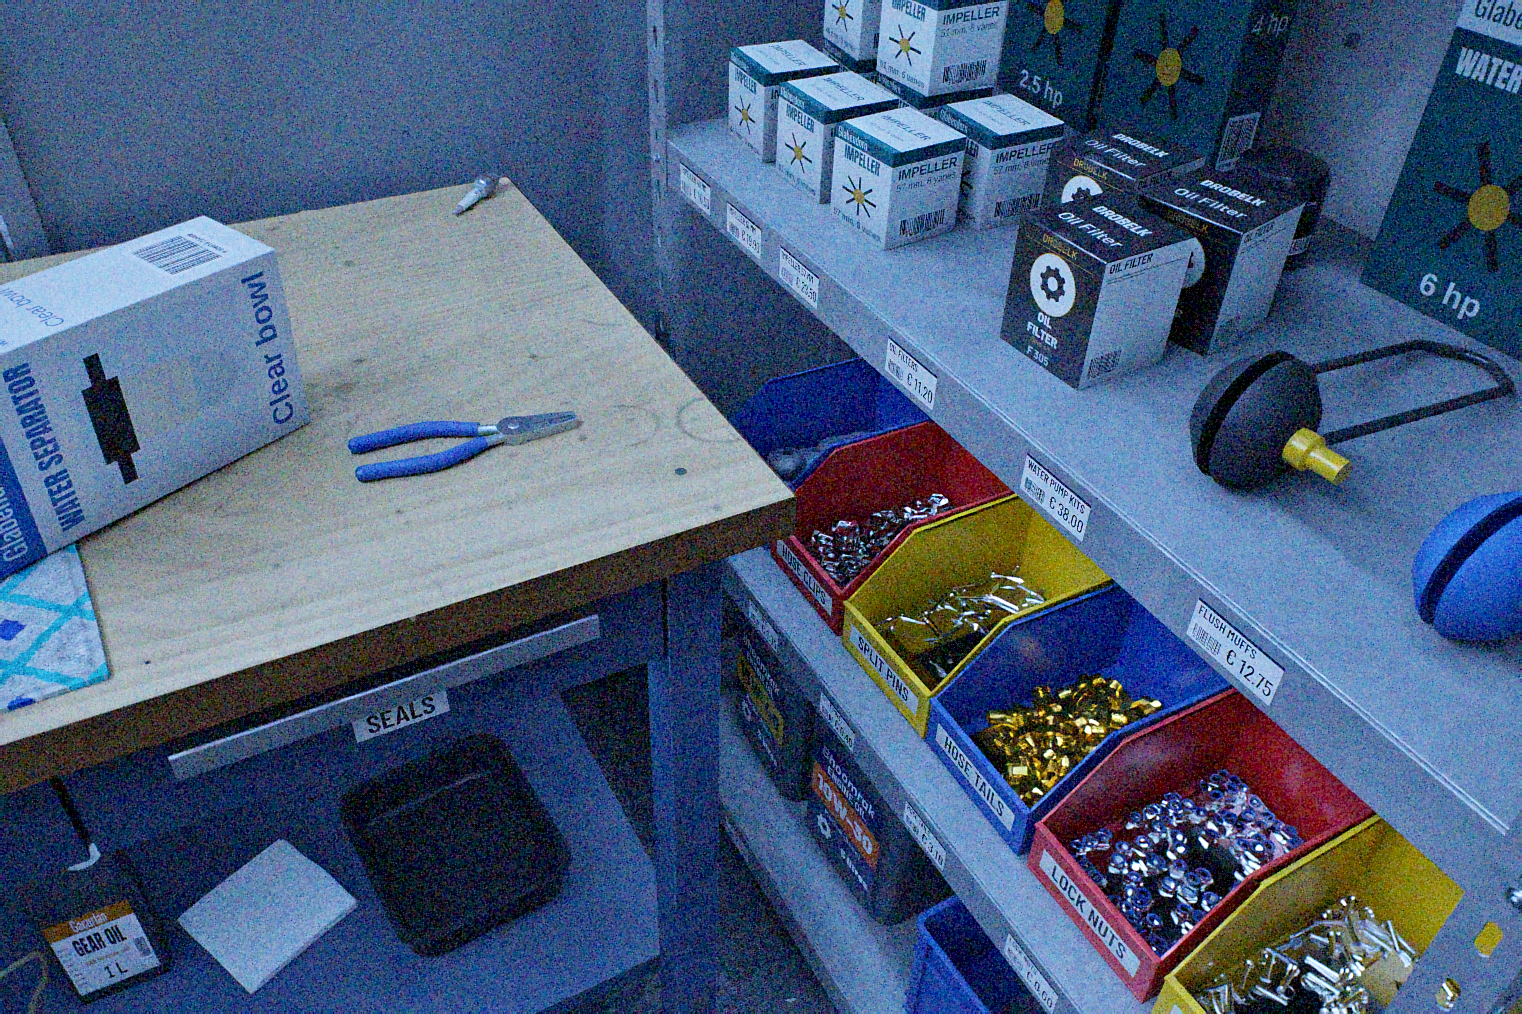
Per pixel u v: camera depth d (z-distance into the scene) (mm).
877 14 1110
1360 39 1083
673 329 1364
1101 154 934
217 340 858
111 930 1250
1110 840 1055
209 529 853
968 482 1402
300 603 798
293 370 924
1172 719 1033
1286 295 976
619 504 892
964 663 1130
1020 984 1436
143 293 805
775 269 1058
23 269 1139
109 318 785
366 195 1321
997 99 1064
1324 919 1000
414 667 851
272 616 787
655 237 1277
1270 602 683
